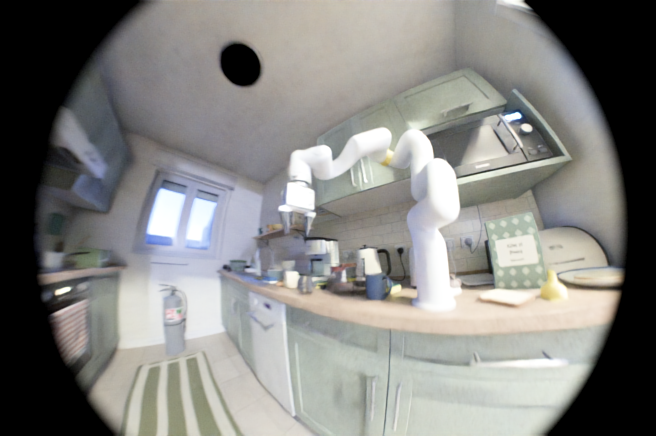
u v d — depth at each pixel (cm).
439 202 26.4
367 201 87.3
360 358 33.9
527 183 30.1
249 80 71.8
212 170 151.9
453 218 25.7
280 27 43.0
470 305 23.7
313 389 41.4
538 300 13.4
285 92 90.1
